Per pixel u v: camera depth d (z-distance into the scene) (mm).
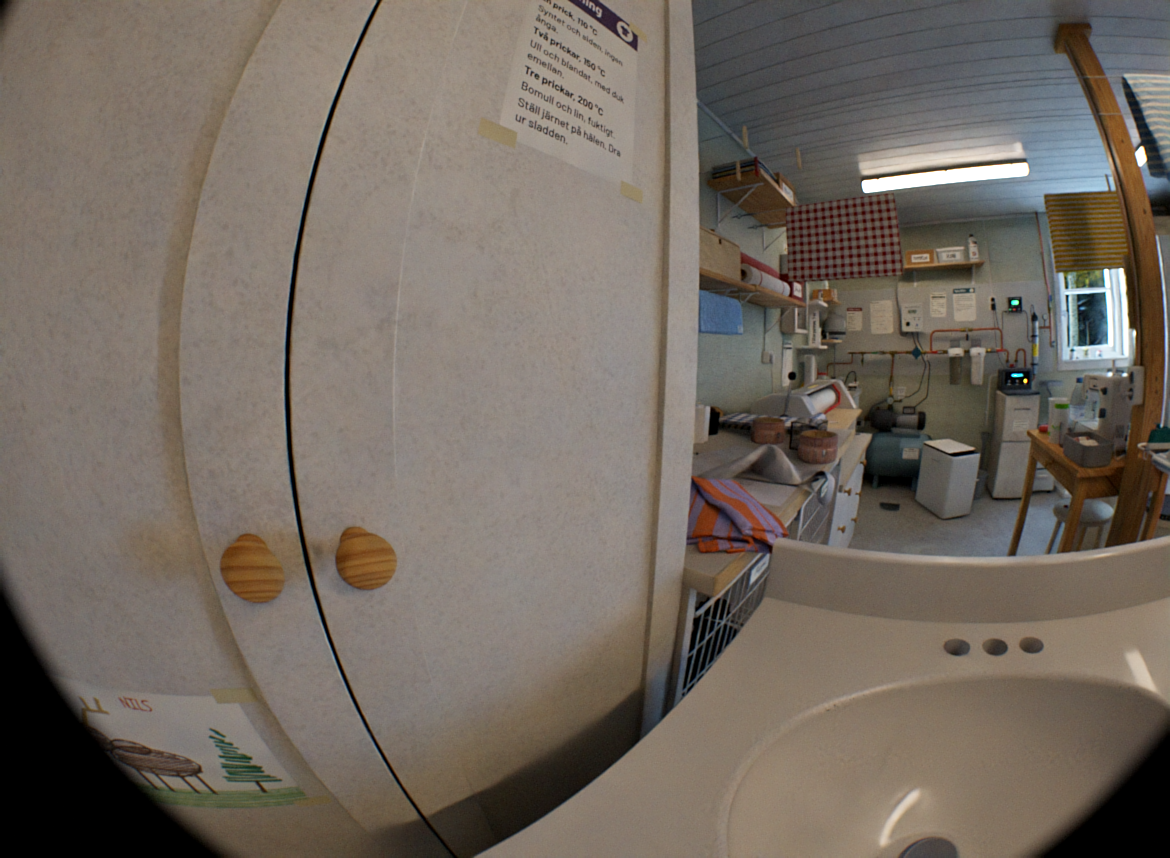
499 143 257
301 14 134
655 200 397
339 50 158
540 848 69
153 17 61
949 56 1027
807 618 351
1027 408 1791
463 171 236
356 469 166
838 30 1090
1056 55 726
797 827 99
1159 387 397
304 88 146
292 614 114
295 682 96
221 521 101
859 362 3172
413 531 192
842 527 1262
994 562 252
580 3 320
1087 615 130
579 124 317
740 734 188
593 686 284
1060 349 1923
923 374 2746
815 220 1569
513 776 184
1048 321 2028
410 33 191
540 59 284
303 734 79
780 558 416
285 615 111
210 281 114
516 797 174
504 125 259
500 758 183
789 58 1304
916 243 2928
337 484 156
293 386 146
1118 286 1581
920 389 2778
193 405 102
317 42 146
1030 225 2187
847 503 1414
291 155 145
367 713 120
